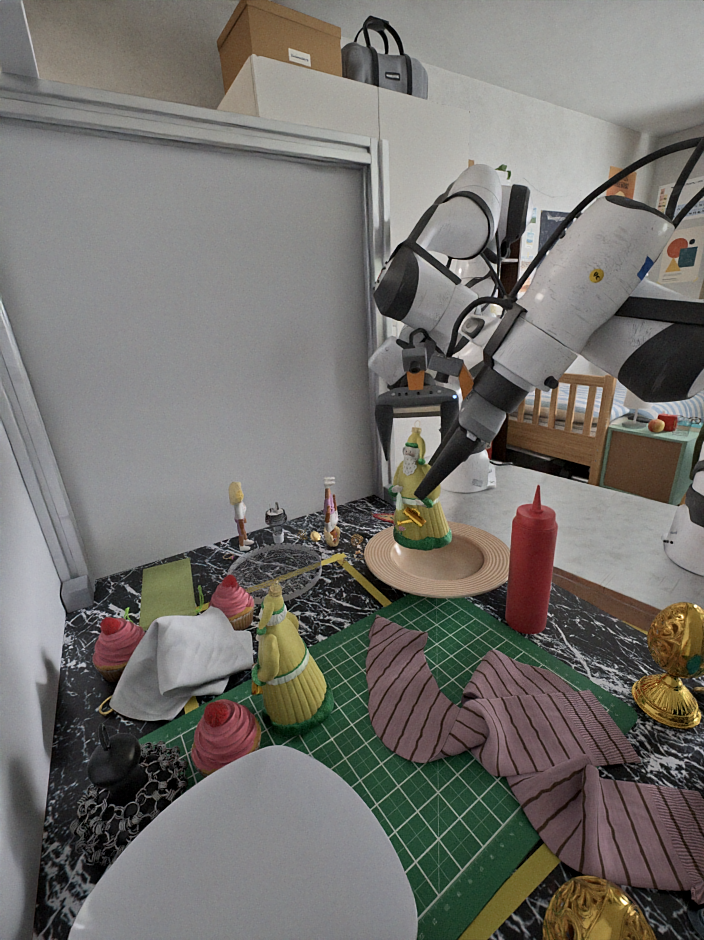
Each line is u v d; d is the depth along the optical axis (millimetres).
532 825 343
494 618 576
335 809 344
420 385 638
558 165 2981
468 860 326
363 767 397
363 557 740
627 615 703
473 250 784
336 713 453
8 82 484
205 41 1720
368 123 1588
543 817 346
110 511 706
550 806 352
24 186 543
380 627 557
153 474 725
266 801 364
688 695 426
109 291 621
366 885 305
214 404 746
